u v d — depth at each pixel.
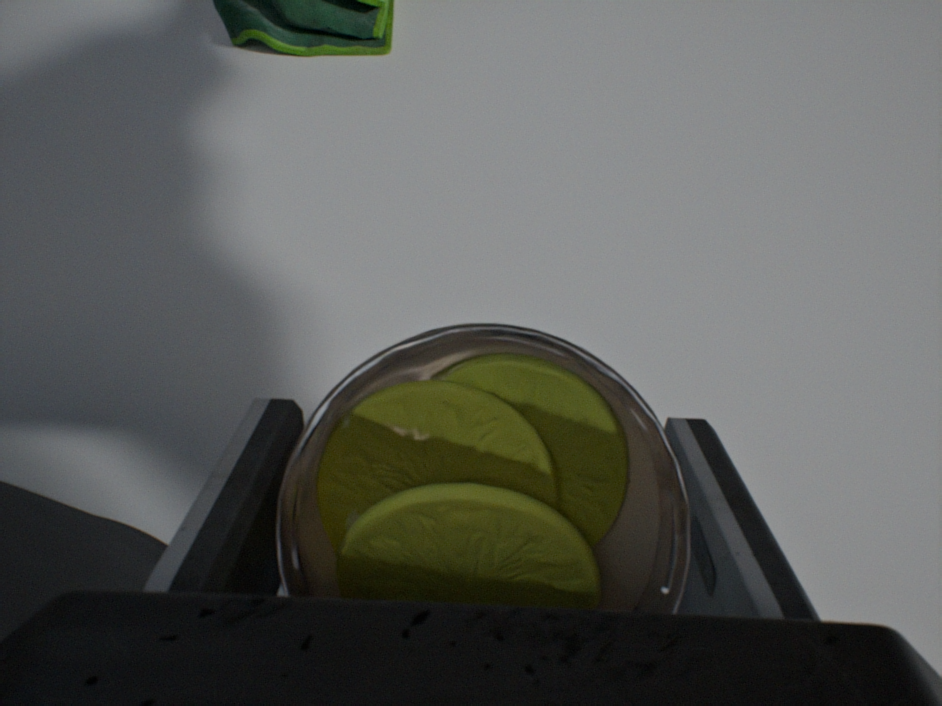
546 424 0.129
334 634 0.077
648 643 0.078
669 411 0.377
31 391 0.398
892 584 0.346
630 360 0.386
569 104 0.436
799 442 0.368
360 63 0.453
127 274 0.417
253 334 0.402
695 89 0.434
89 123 0.450
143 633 0.076
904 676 0.076
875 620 0.342
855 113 0.424
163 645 0.075
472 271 0.406
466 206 0.419
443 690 0.072
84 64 0.463
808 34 0.442
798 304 0.390
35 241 0.427
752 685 0.075
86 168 0.440
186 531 0.105
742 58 0.439
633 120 0.430
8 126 0.452
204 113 0.448
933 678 0.081
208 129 0.444
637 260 0.403
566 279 0.402
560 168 0.423
